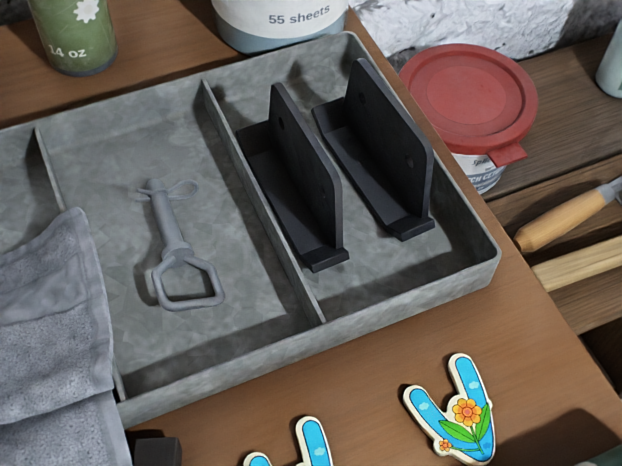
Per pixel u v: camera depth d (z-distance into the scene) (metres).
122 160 0.539
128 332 0.467
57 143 0.538
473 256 0.500
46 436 0.391
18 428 0.400
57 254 0.467
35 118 0.563
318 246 0.496
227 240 0.505
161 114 0.558
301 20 0.566
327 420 0.443
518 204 0.831
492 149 0.748
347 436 0.438
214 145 0.549
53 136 0.531
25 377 0.416
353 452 0.433
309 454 0.426
